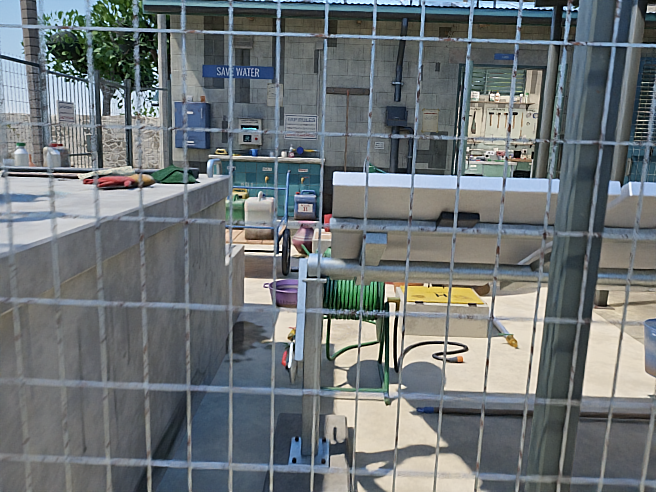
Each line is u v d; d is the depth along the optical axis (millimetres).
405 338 3363
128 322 1533
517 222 1532
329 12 6830
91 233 1206
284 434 2111
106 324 1381
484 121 11613
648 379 2880
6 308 898
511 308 4057
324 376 2785
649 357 2920
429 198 1370
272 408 803
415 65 7434
